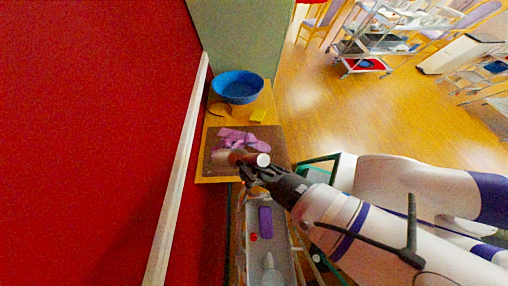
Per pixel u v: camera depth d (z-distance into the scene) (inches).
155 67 13.33
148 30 12.63
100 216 7.83
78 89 7.13
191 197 19.67
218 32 24.92
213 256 28.44
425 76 91.46
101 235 7.83
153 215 11.99
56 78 6.32
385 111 73.49
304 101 76.30
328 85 84.27
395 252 3.94
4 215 4.81
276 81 85.31
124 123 9.67
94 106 7.83
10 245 4.90
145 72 11.96
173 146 15.73
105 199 8.14
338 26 132.93
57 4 6.49
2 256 4.73
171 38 16.58
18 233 5.07
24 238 5.20
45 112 5.92
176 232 15.39
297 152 59.32
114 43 9.25
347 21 140.23
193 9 21.31
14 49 5.21
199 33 24.95
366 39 70.33
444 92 82.99
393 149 61.11
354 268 4.45
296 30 126.03
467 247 11.45
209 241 26.44
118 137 9.16
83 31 7.49
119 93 9.41
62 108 6.47
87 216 7.21
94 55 7.97
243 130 25.57
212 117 27.14
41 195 5.68
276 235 22.07
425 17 58.84
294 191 7.19
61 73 6.50
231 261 39.97
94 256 7.43
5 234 4.81
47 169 5.89
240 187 51.08
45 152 5.85
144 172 11.24
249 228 22.50
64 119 6.52
